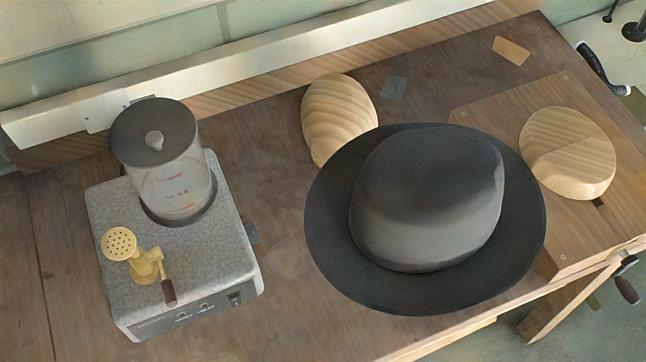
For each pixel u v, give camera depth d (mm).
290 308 937
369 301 716
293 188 1055
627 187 982
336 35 1081
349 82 970
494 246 757
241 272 849
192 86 1040
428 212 655
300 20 1062
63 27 880
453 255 713
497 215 716
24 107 960
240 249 866
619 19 1413
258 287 899
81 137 1050
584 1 1377
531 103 1079
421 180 695
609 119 1058
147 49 978
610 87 1267
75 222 1022
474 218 667
